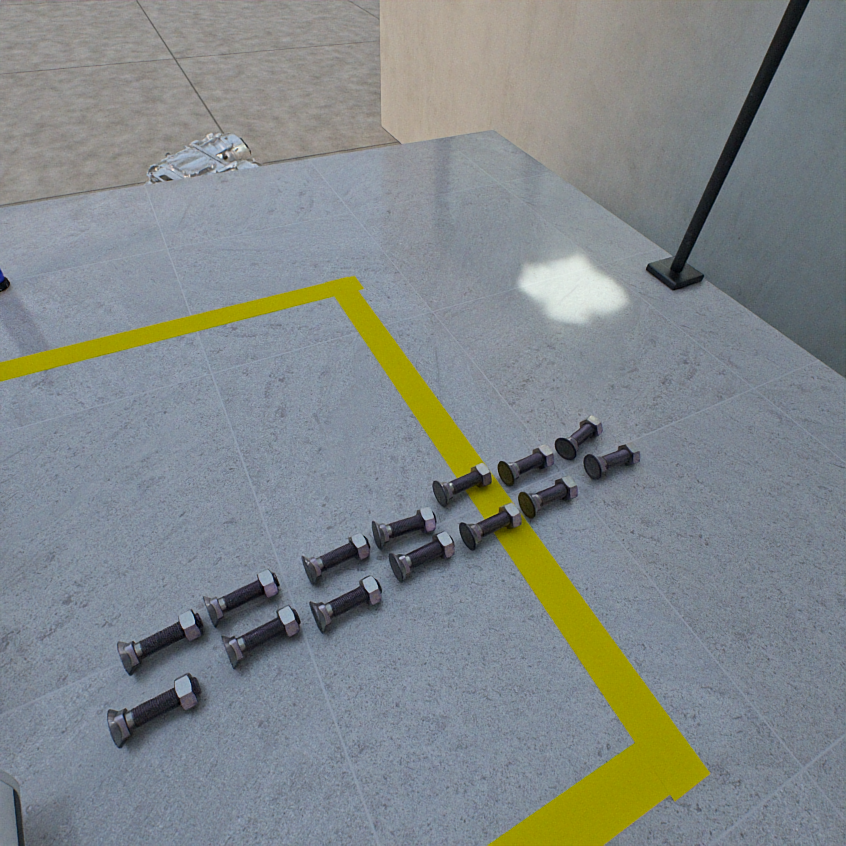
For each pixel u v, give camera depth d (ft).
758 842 1.173
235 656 1.311
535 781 1.226
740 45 4.413
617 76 5.564
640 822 1.186
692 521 1.706
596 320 2.371
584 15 5.682
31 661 1.342
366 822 1.162
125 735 1.198
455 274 2.554
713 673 1.402
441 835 1.154
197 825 1.145
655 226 5.750
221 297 2.350
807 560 1.635
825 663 1.434
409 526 1.580
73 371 2.010
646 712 1.332
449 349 2.195
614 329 2.335
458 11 7.544
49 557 1.523
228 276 2.455
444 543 1.530
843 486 1.829
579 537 1.648
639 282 2.587
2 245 2.535
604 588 1.542
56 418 1.857
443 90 8.525
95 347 2.101
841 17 3.767
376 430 1.890
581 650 1.423
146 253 2.547
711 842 1.169
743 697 1.367
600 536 1.654
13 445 1.774
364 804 1.183
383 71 10.120
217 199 2.921
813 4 3.886
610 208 6.229
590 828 1.174
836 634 1.488
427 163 3.349
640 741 1.289
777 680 1.399
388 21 9.356
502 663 1.392
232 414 1.907
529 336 2.275
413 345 2.200
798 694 1.379
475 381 2.078
